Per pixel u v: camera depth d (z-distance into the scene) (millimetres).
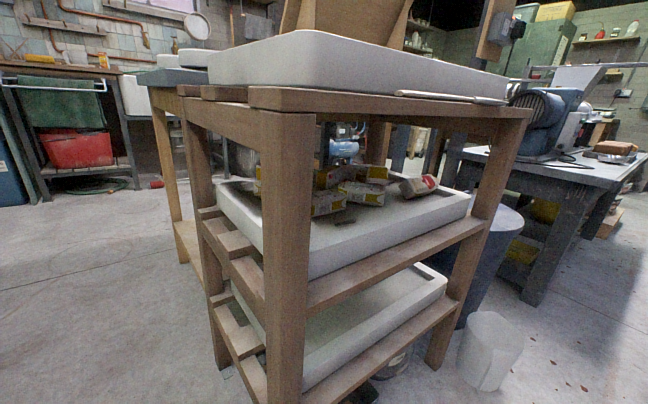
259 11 2748
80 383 768
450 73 413
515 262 1286
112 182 2350
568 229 1040
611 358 962
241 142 313
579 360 946
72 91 1731
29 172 1843
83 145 1913
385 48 318
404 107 317
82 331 928
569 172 980
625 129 3201
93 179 2347
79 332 924
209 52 586
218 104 353
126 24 2186
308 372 474
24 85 1598
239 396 762
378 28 877
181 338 927
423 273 790
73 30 1989
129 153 2084
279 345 336
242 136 306
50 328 931
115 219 1711
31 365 807
